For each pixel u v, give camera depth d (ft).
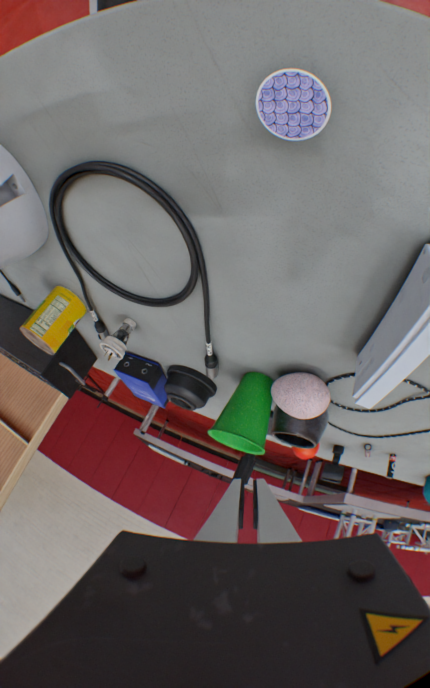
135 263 1.018
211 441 15.629
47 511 15.270
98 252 1.063
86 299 1.384
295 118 0.372
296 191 0.549
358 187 0.473
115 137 0.613
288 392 1.016
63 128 0.636
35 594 11.414
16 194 0.895
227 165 0.570
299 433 1.102
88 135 0.633
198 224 0.748
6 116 0.649
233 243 0.750
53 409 5.677
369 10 0.201
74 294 1.469
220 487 15.991
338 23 0.246
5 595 10.961
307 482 14.589
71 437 18.473
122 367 1.751
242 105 0.445
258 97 0.369
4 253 0.952
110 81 0.485
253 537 13.848
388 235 0.516
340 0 0.209
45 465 17.331
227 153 0.546
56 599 11.387
